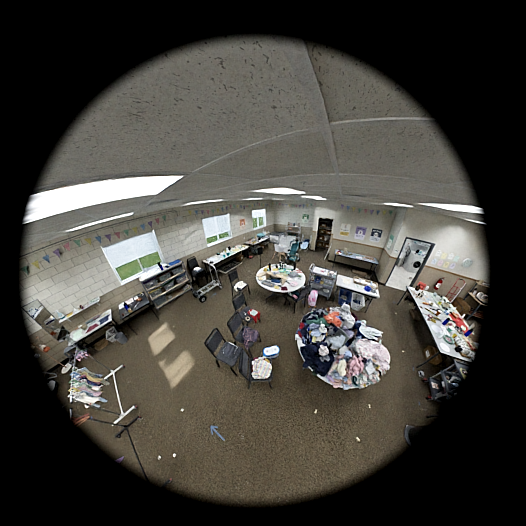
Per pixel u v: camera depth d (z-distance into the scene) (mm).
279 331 2913
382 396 1355
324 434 1148
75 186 229
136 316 3322
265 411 1537
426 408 924
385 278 3833
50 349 1378
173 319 3317
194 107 137
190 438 1166
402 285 3794
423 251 4252
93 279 2217
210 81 94
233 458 994
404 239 2988
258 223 7868
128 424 1089
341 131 205
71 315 1746
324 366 1432
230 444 1146
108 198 507
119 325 2819
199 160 386
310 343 1823
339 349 1657
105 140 135
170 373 2032
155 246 3481
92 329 1977
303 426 1292
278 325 3070
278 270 4053
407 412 1013
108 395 1413
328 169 548
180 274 4007
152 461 811
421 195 678
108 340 2475
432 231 2341
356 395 1501
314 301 3419
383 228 3898
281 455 1007
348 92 101
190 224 4241
